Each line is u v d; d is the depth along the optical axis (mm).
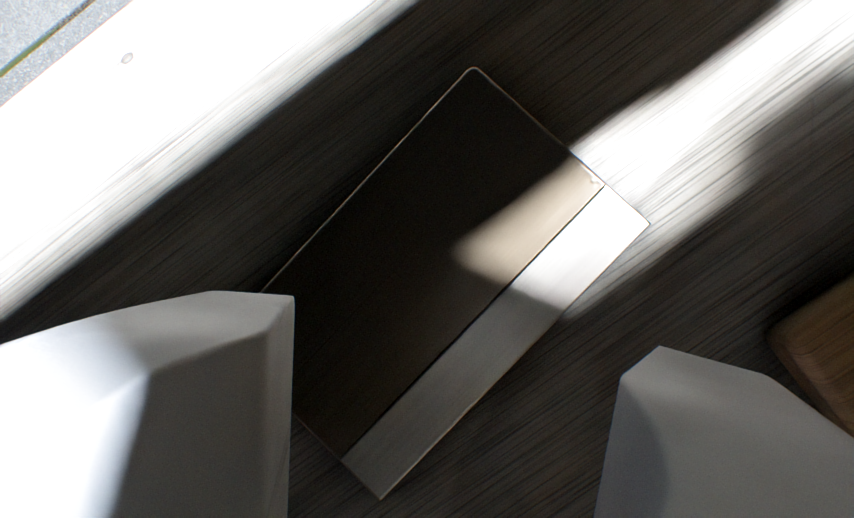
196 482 83
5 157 238
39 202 237
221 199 229
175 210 231
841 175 206
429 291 211
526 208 207
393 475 211
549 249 206
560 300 206
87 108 235
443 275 210
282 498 120
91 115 235
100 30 235
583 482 214
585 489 214
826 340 187
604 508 87
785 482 64
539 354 216
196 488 83
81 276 235
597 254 205
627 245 204
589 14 215
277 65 227
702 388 89
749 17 210
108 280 233
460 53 220
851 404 186
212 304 102
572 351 215
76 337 80
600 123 215
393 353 212
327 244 215
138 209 232
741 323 209
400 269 212
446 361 210
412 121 222
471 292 209
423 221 211
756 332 208
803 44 208
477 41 220
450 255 210
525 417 216
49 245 236
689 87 212
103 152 234
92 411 63
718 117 210
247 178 228
